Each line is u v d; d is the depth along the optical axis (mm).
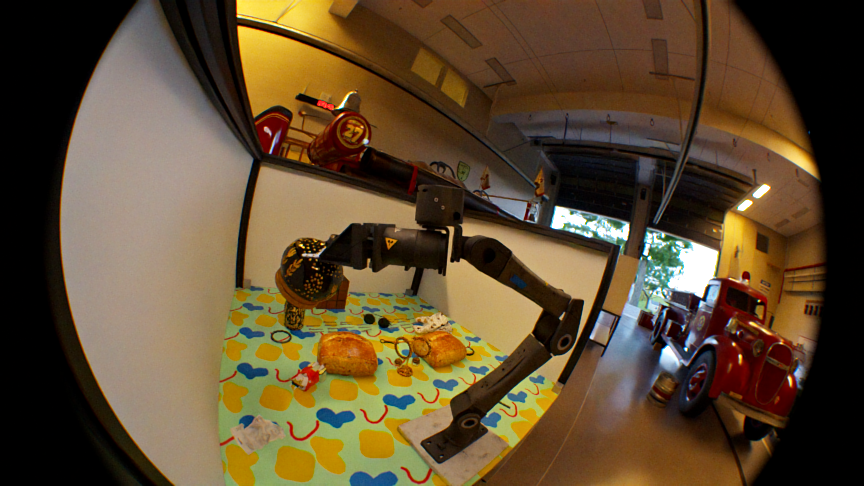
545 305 371
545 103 5305
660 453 741
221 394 309
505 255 349
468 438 413
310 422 380
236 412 293
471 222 1280
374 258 320
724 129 1449
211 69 87
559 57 3553
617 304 2923
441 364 767
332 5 2526
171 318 145
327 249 338
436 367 784
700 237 5127
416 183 1574
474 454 398
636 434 1101
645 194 7374
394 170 1415
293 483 211
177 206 153
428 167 1955
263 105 2919
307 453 295
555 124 6748
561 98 4908
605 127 5406
